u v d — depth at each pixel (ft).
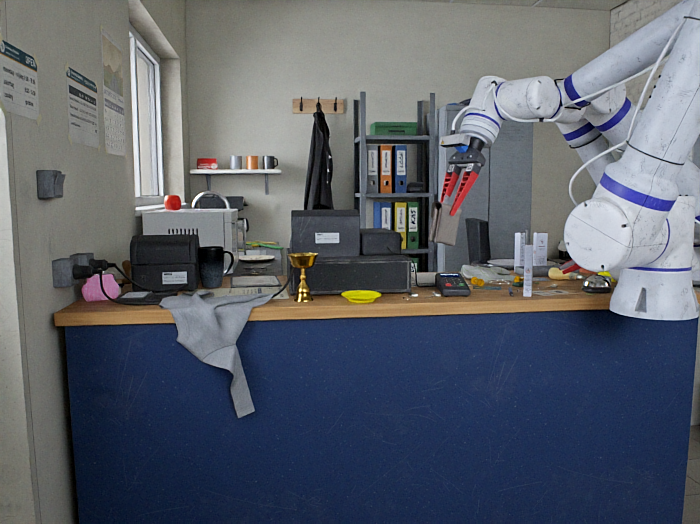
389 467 5.371
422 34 13.817
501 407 5.443
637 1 13.240
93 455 5.017
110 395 4.977
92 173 6.148
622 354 5.539
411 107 13.983
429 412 5.358
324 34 13.536
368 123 13.899
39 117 4.717
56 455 4.950
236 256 8.915
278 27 13.389
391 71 13.826
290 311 5.050
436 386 5.337
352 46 13.647
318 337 5.147
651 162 3.871
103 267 5.521
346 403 5.249
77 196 5.659
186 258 5.741
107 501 5.079
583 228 4.204
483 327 5.329
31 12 4.574
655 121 3.808
